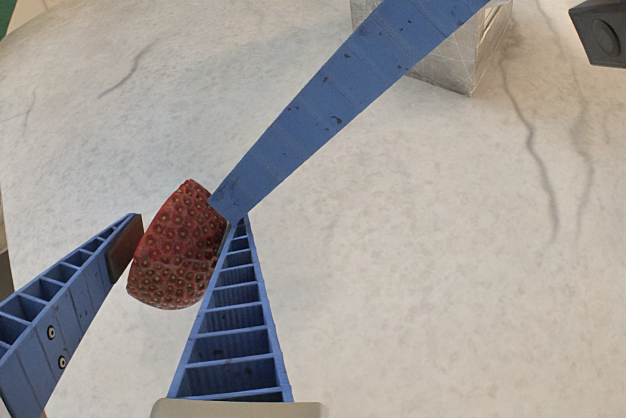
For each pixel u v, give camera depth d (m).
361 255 0.243
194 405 0.067
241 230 0.148
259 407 0.067
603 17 0.154
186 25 0.411
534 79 0.303
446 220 0.247
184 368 0.080
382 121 0.298
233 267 0.120
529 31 0.339
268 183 0.136
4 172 0.333
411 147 0.281
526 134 0.274
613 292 0.202
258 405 0.067
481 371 0.195
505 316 0.209
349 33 0.362
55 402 0.213
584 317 0.199
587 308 0.201
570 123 0.274
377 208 0.259
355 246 0.247
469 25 0.257
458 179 0.262
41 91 0.394
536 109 0.286
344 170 0.278
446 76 0.298
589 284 0.208
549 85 0.298
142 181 0.298
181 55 0.380
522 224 0.237
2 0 0.552
